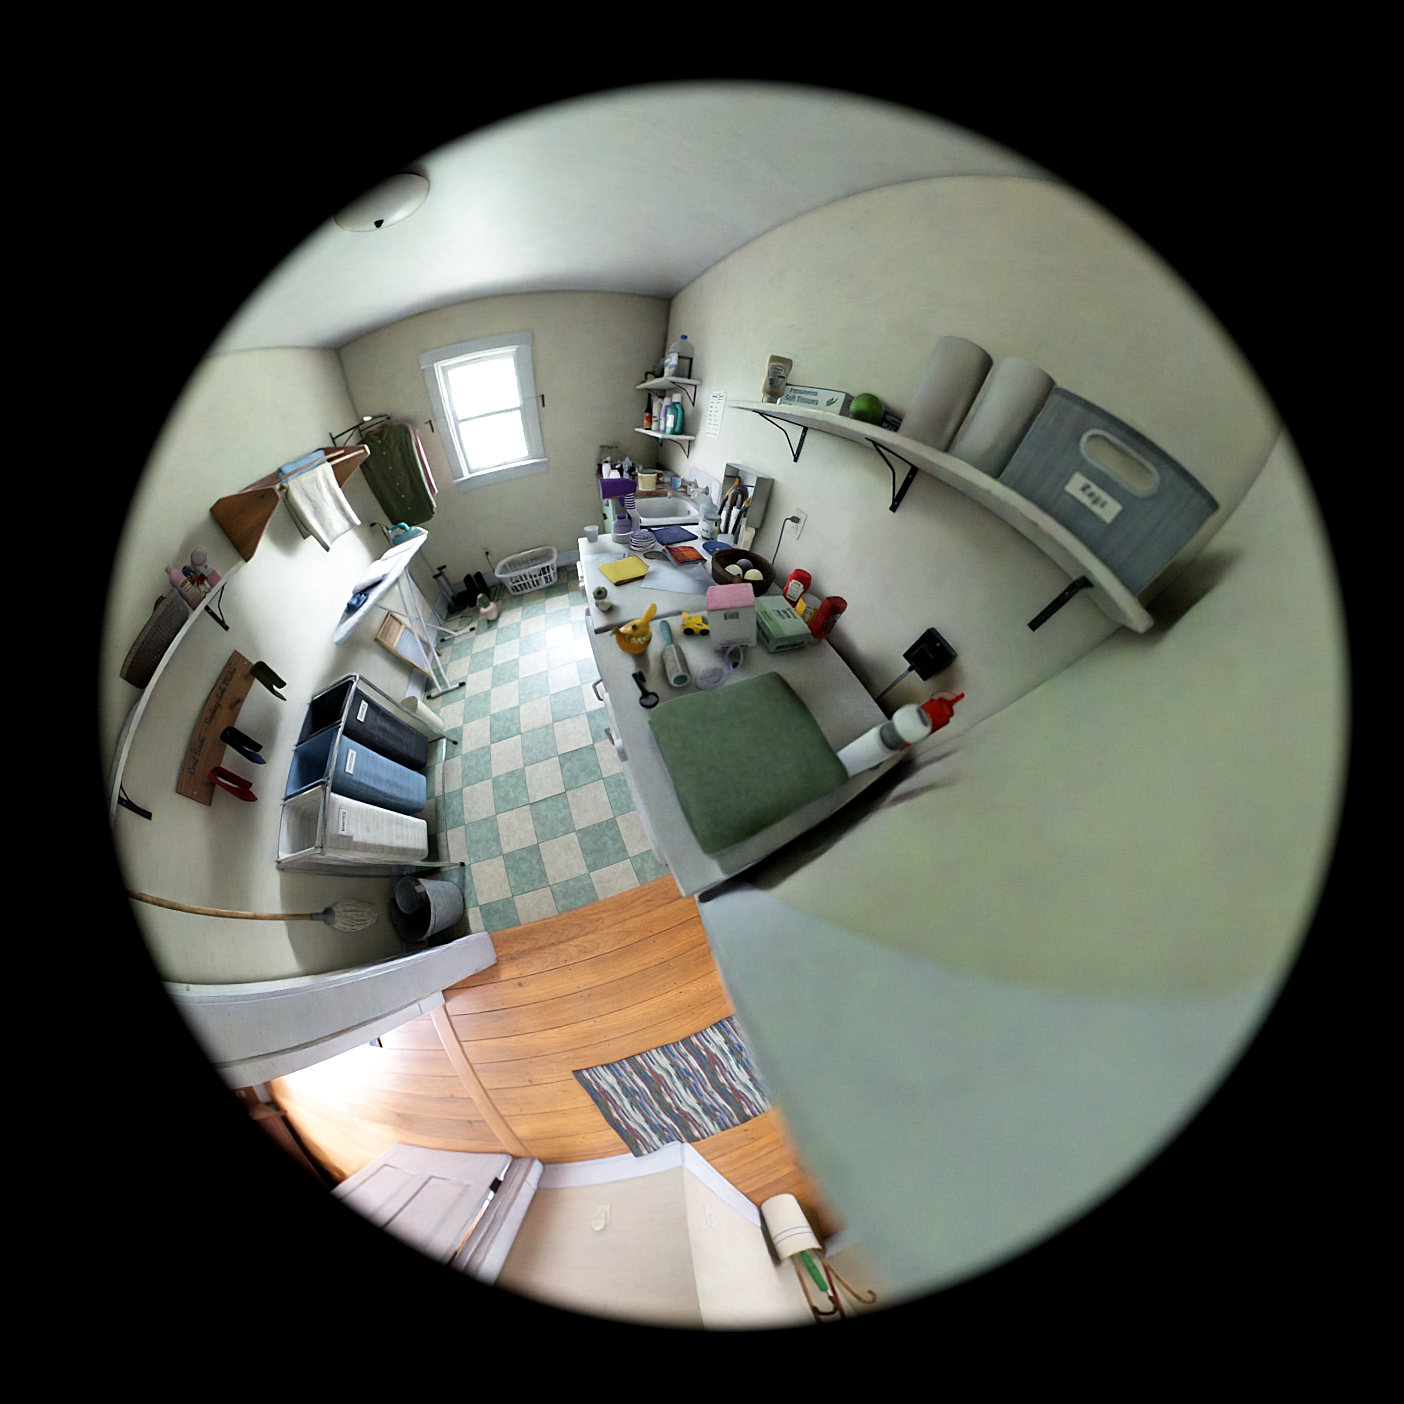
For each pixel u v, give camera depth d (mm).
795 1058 56
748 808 400
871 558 657
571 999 671
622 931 914
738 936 214
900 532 542
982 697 488
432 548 1320
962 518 387
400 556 790
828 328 317
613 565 821
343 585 550
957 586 467
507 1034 464
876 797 577
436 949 441
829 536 758
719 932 242
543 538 1913
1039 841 98
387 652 937
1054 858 77
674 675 553
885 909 161
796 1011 87
